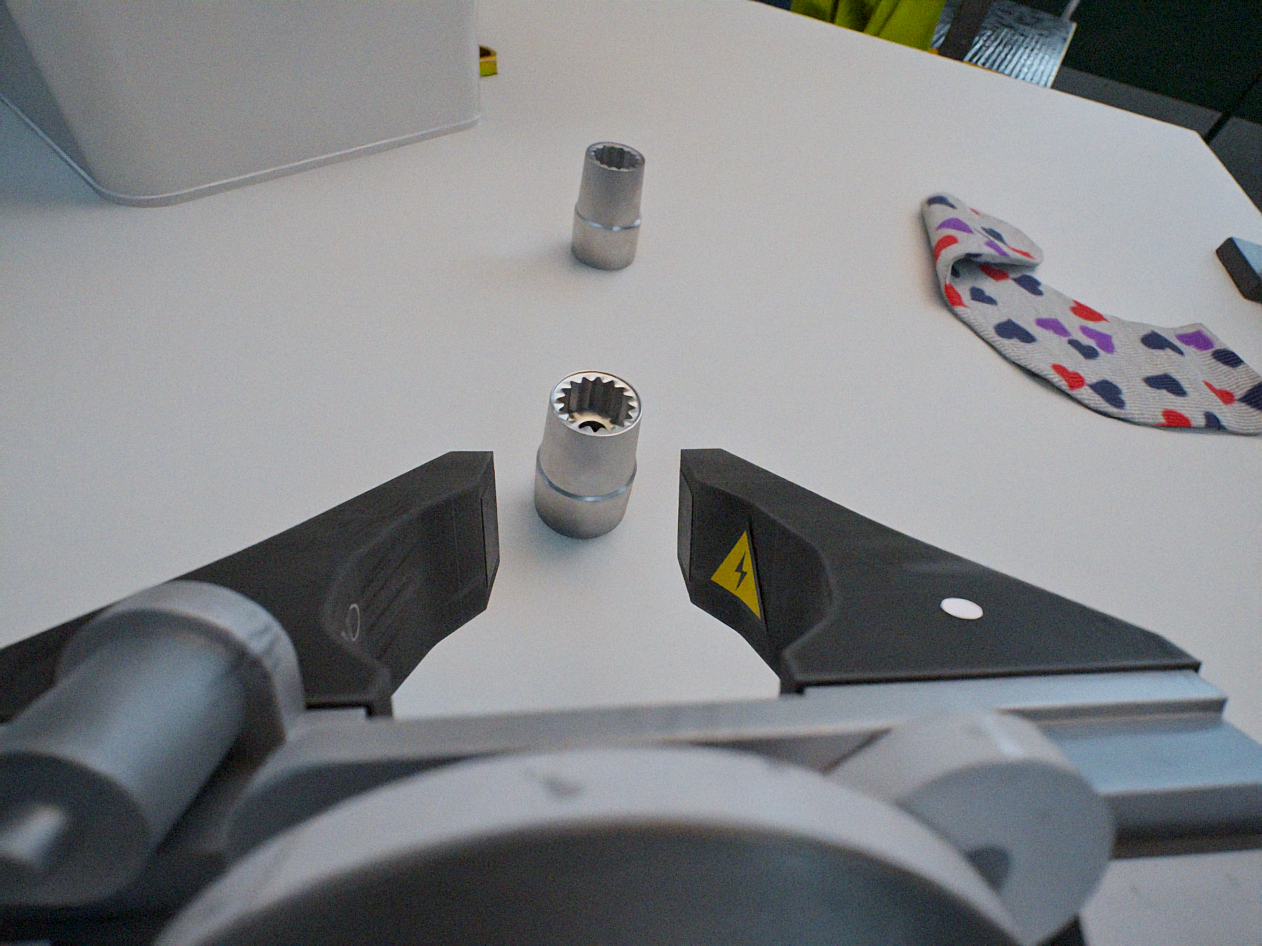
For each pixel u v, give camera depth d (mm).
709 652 179
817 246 337
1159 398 293
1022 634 68
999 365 296
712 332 274
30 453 182
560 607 180
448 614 110
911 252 351
